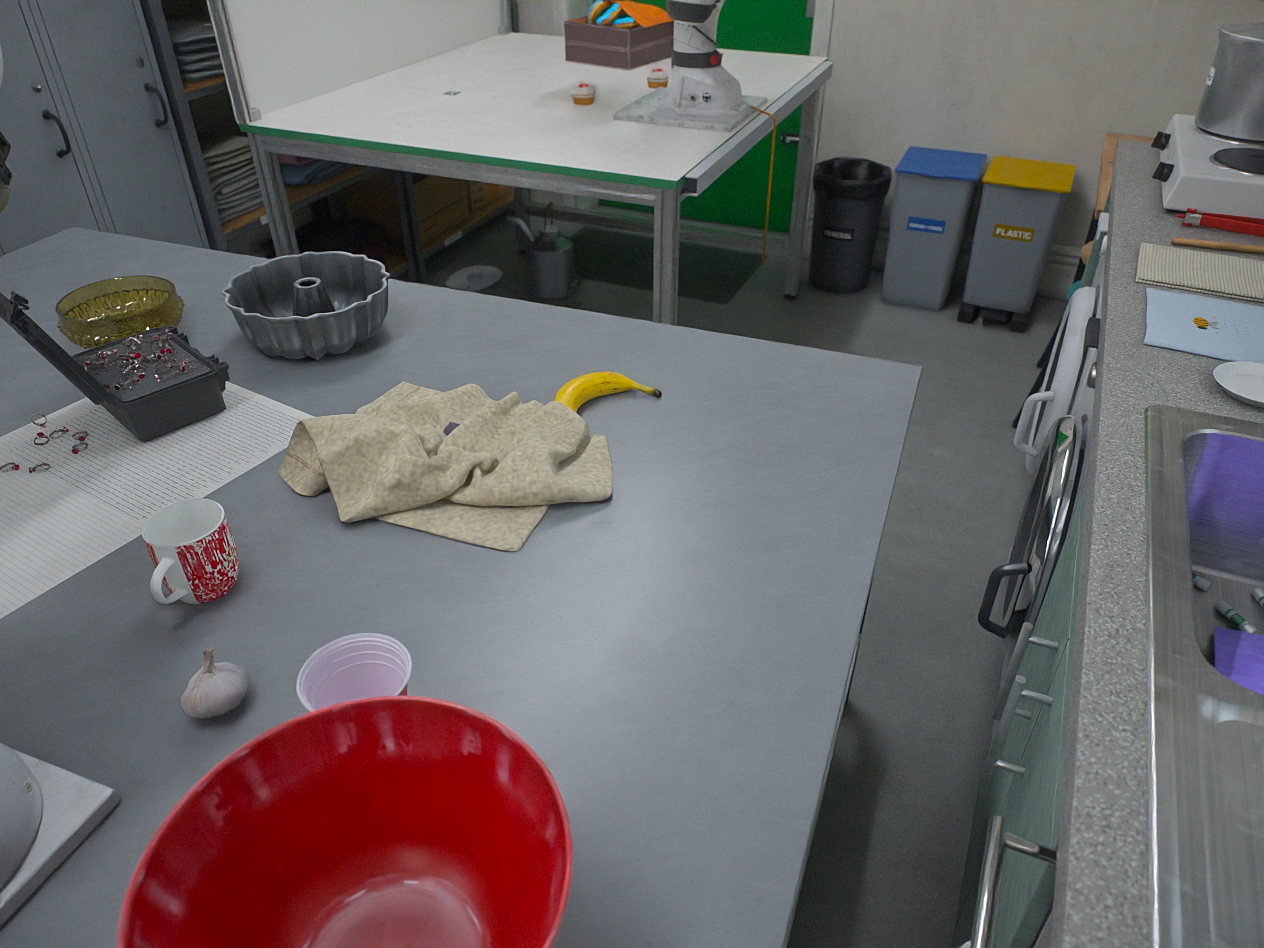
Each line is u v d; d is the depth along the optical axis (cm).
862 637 204.8
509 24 341.4
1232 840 64.4
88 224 229.7
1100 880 61.6
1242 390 113.9
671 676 91.9
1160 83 302.5
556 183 213.4
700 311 343.0
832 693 90.0
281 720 87.6
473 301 165.0
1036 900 84.4
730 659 93.8
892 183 356.0
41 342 111.9
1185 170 163.6
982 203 314.2
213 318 159.8
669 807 79.7
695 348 149.8
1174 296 136.4
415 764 72.7
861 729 184.0
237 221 276.6
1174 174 168.2
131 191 238.4
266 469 122.0
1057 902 63.0
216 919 64.5
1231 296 137.0
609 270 374.3
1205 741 70.8
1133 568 87.4
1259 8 281.7
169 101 245.8
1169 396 113.6
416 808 73.7
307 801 71.0
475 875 72.4
